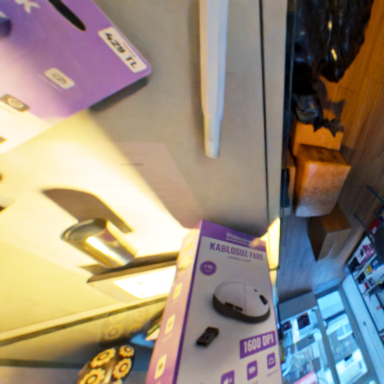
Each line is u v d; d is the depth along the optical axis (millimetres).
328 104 1054
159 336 127
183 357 108
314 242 1842
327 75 787
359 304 3951
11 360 218
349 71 971
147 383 110
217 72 98
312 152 952
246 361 139
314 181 976
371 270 2994
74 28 76
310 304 3745
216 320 137
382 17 858
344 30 626
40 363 245
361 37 711
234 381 124
